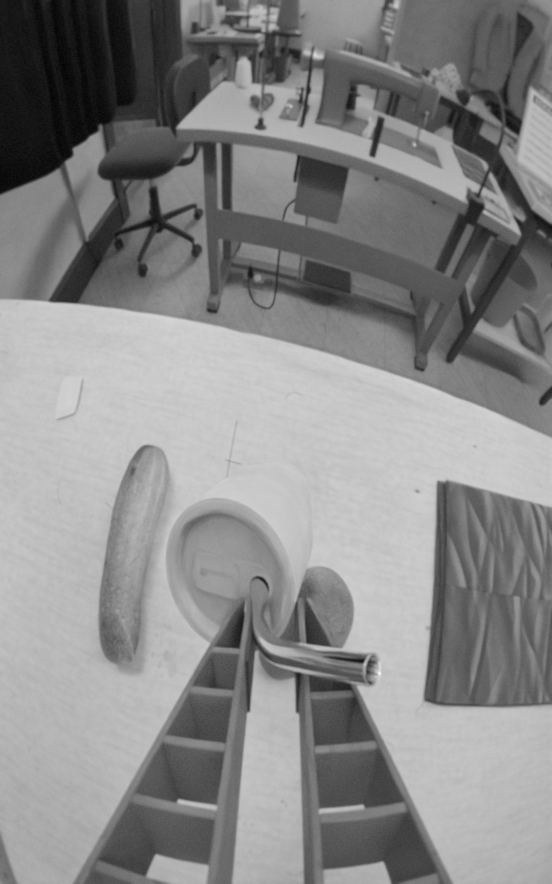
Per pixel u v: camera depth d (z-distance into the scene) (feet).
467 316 4.576
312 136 2.849
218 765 0.203
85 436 1.135
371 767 0.202
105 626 0.826
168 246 5.549
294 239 3.962
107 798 0.750
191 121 2.836
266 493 0.424
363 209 6.510
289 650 0.260
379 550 1.100
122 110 6.125
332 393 1.285
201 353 1.293
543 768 0.839
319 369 1.317
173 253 5.488
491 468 1.252
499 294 4.124
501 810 0.791
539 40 3.303
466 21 4.161
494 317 4.459
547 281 6.903
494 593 1.045
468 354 5.364
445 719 0.922
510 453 1.289
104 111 2.098
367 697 0.940
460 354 5.334
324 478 1.167
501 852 0.721
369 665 0.214
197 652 0.946
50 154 1.729
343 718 0.250
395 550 1.105
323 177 3.197
